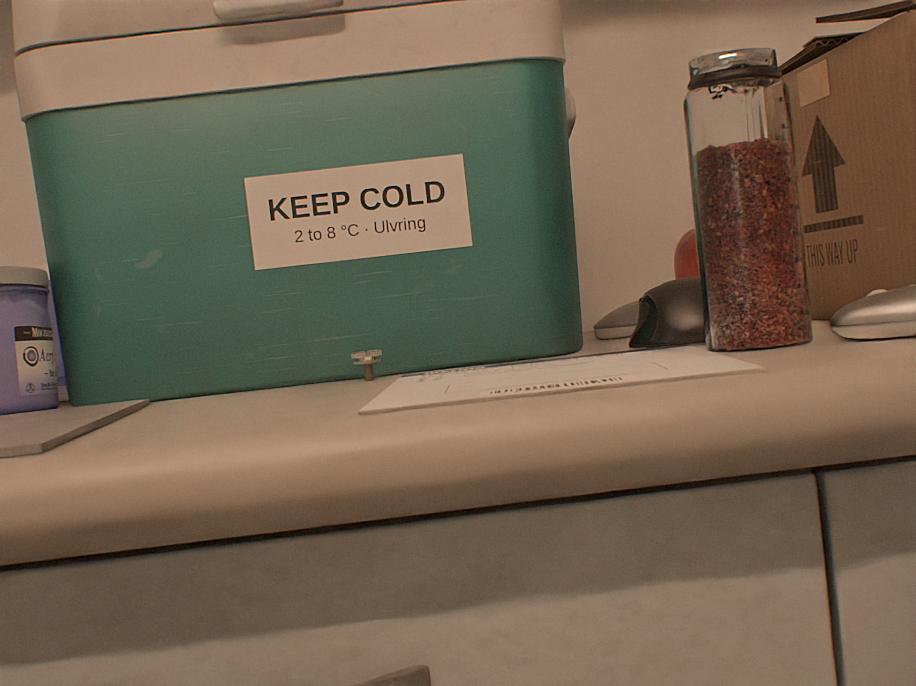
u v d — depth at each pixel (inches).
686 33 41.65
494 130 28.49
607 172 41.59
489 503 18.22
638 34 41.55
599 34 41.48
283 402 23.71
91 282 28.59
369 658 18.57
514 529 18.66
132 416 24.55
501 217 28.60
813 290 31.74
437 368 28.85
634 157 41.63
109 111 28.36
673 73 41.65
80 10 28.28
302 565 18.49
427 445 17.82
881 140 26.90
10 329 27.48
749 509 18.86
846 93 28.39
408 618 18.59
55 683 18.31
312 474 17.68
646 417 18.01
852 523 18.96
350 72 28.31
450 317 28.71
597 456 17.91
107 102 28.28
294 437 17.96
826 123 29.70
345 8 28.31
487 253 28.64
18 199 40.50
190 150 28.43
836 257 30.05
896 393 18.18
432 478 17.78
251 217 28.51
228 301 28.63
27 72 28.56
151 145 28.41
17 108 40.43
